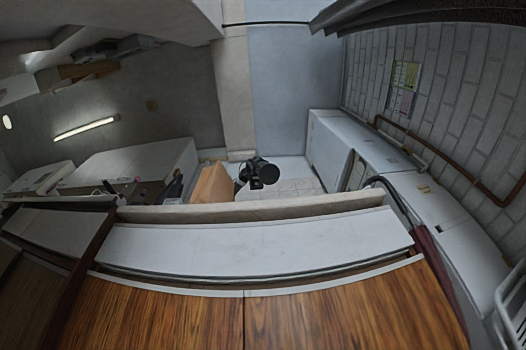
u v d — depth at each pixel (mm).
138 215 478
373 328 199
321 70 1222
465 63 279
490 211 261
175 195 1040
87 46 599
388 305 225
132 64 1291
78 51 585
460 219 337
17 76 416
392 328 187
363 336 193
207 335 226
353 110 1198
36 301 179
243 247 387
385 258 329
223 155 1769
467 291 178
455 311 156
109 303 251
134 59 1263
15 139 1469
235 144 1683
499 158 228
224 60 1202
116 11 279
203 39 1025
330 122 1136
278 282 345
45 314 165
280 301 277
